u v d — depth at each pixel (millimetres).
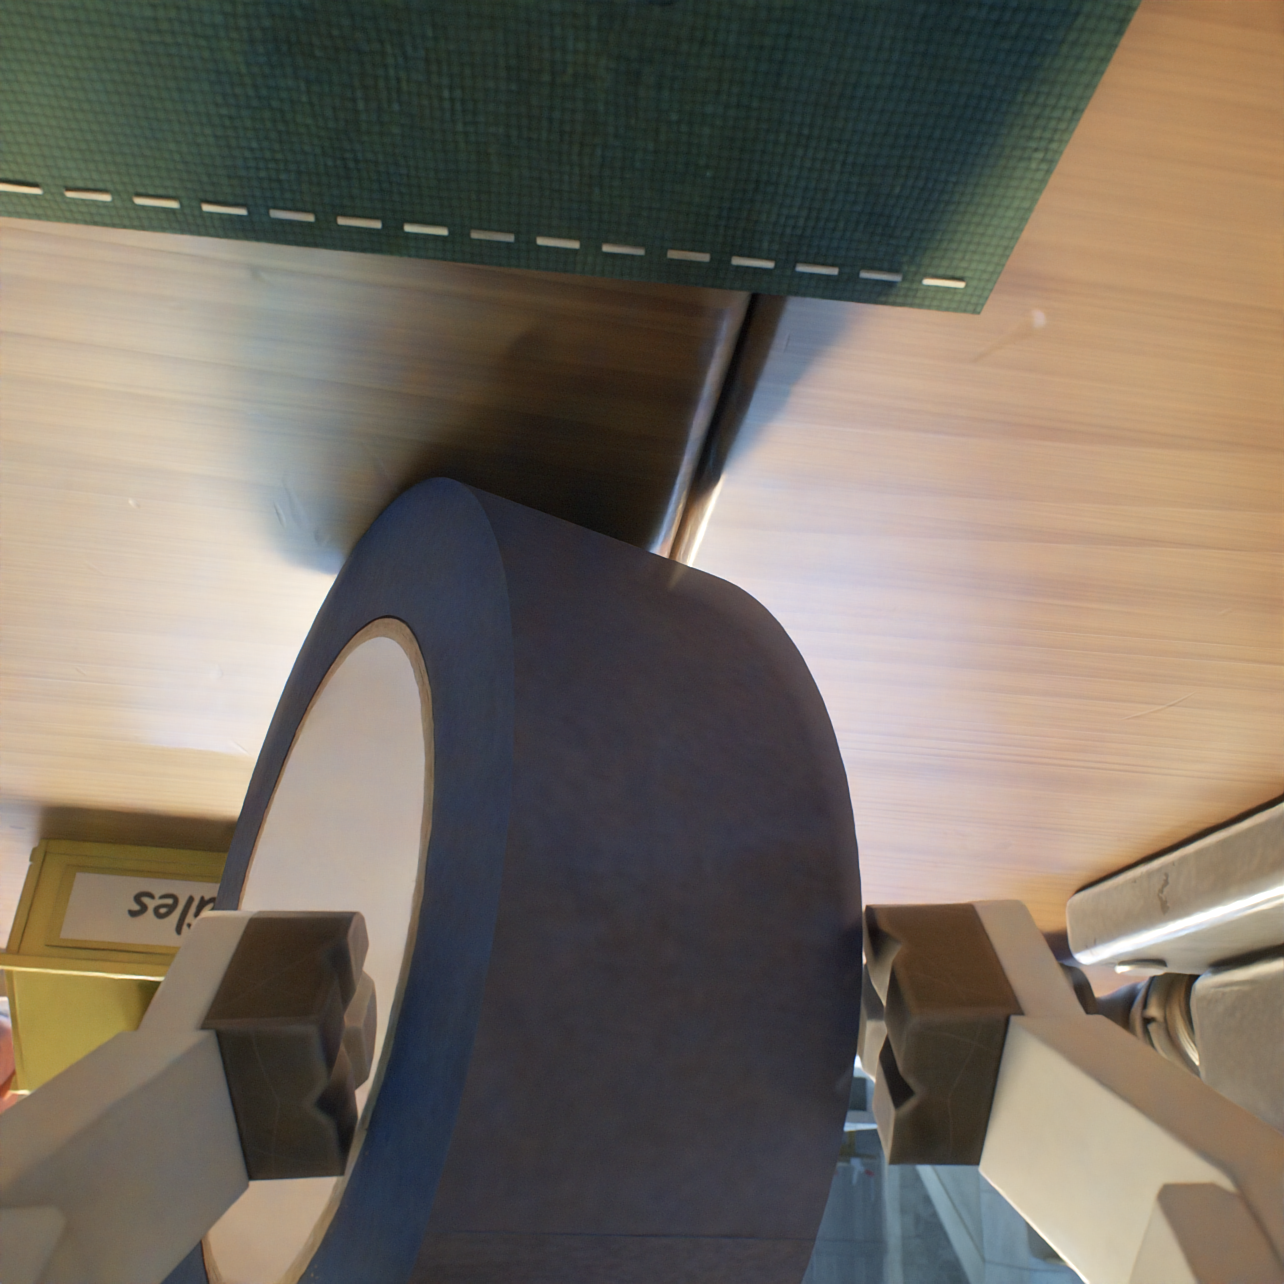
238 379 130
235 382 131
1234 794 244
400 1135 92
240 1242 135
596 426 135
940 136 92
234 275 115
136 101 93
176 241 111
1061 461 137
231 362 127
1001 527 151
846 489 144
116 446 144
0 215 105
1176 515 146
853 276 106
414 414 134
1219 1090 290
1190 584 162
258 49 88
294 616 187
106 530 164
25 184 101
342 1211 98
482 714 100
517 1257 87
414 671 122
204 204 102
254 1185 146
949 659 189
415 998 96
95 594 183
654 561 130
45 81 91
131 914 325
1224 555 154
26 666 212
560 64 87
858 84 88
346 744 167
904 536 154
